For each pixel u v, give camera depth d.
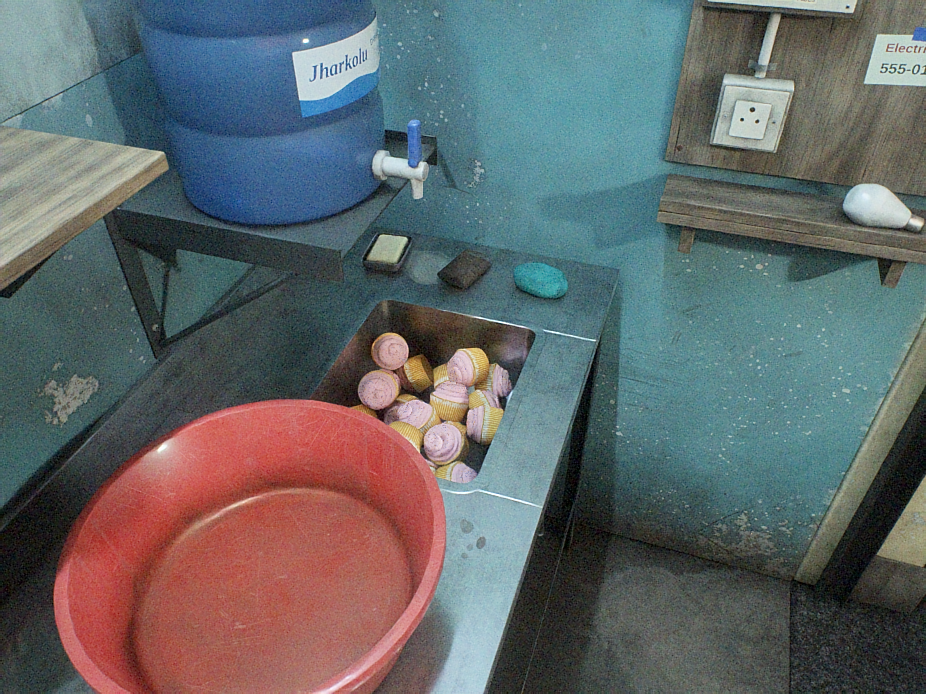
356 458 0.864
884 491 1.464
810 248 1.207
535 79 1.184
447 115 1.274
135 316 0.947
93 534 0.738
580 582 1.731
